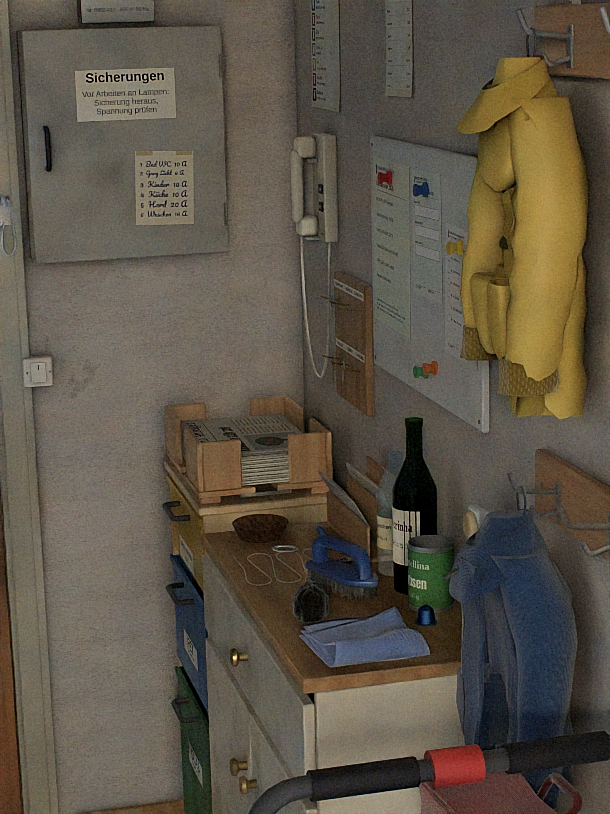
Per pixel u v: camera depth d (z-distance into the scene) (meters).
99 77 3.411
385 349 3.104
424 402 2.946
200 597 3.463
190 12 3.541
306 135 3.574
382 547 2.897
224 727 3.102
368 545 2.977
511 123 2.126
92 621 3.765
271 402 3.723
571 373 2.209
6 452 3.625
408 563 2.738
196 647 3.540
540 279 2.115
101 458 3.692
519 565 2.280
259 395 3.752
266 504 3.378
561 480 2.329
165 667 3.830
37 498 3.659
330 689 2.479
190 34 3.439
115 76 3.419
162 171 3.482
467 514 2.559
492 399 2.618
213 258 3.662
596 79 2.158
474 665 2.325
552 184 2.100
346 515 3.085
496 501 2.637
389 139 2.991
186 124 3.475
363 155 3.182
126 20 3.453
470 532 2.550
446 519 2.881
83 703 3.799
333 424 3.551
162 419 3.708
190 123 3.476
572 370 2.210
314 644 2.571
